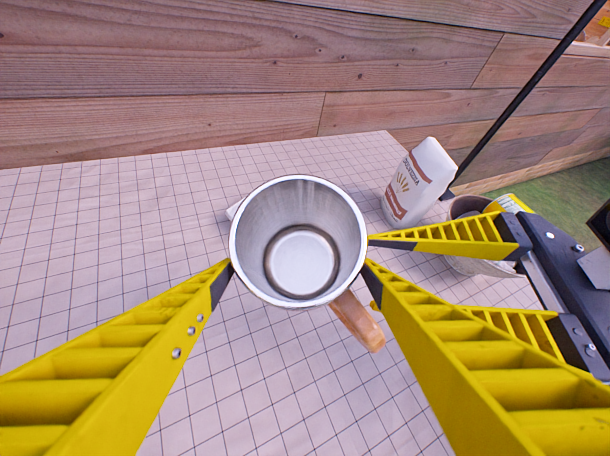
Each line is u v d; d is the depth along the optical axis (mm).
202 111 682
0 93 490
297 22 617
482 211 576
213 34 564
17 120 534
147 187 586
